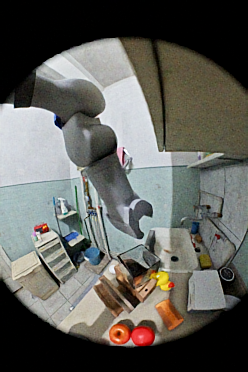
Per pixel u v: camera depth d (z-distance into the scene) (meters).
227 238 0.207
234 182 0.210
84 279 0.717
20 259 0.301
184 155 0.634
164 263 0.505
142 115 0.692
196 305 0.064
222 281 0.093
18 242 0.392
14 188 0.444
